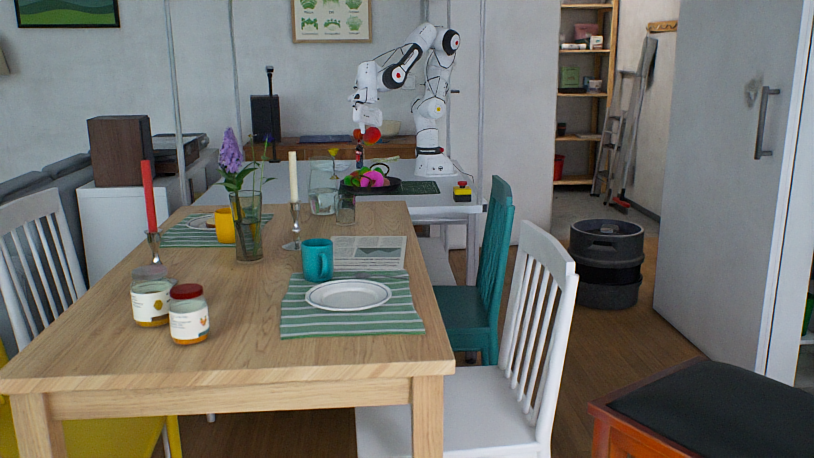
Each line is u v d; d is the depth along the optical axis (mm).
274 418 2524
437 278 3316
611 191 6216
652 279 3985
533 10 4290
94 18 4178
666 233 3349
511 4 4250
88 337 1409
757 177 2567
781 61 2402
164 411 1316
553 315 3466
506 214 2098
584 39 6197
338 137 4294
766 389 1492
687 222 3129
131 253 1984
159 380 1256
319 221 2331
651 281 3952
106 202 2826
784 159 2410
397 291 1654
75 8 4155
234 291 1669
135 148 2804
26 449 1292
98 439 1575
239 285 1710
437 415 1342
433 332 1421
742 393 1475
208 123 4409
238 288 1689
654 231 5007
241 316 1513
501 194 2318
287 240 2105
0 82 4246
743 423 1360
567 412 2550
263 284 1716
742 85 2650
